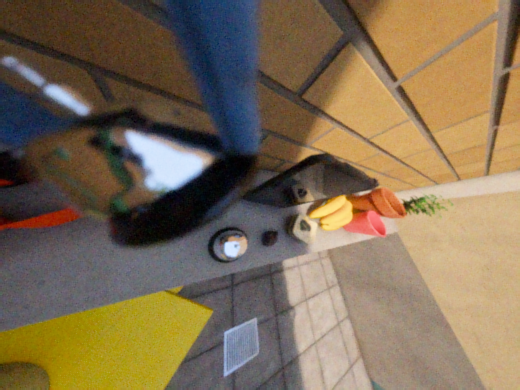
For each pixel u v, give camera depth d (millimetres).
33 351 166
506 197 589
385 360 856
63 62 125
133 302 221
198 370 569
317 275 1094
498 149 368
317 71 148
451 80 165
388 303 876
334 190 204
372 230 379
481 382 588
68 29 105
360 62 139
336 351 892
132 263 178
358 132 254
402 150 335
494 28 120
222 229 252
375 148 322
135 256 183
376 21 112
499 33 125
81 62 127
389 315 865
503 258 579
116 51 120
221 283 748
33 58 121
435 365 694
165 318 230
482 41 129
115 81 144
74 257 157
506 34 126
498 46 135
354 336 1009
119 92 155
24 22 100
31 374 154
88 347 184
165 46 119
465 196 678
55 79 138
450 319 672
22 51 116
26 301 132
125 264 175
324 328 923
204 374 572
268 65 138
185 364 559
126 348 199
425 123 241
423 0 102
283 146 285
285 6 101
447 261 701
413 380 750
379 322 903
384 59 139
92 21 102
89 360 181
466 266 652
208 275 213
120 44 115
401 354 800
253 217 303
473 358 610
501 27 121
